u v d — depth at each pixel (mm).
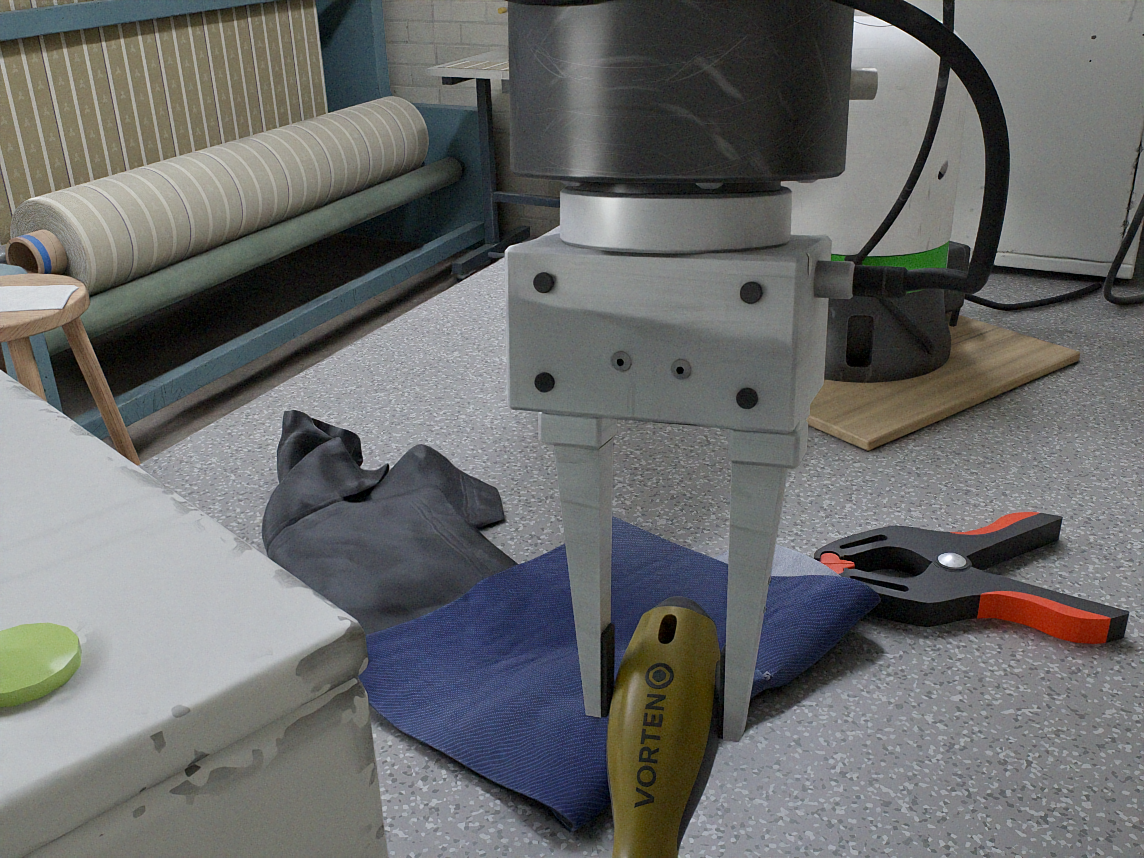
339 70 4108
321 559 626
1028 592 593
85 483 179
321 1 4025
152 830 129
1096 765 499
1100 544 662
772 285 313
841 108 318
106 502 173
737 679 376
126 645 140
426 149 3784
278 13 3624
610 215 322
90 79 3023
